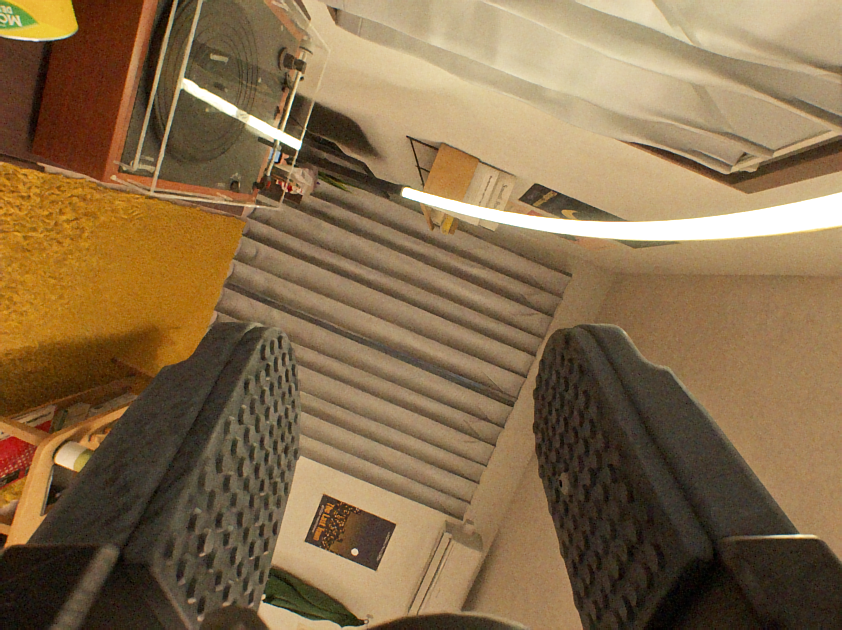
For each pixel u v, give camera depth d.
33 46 0.417
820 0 0.492
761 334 1.487
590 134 1.030
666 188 1.163
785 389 1.308
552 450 0.086
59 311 1.685
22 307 1.523
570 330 0.080
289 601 3.140
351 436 3.040
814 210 0.355
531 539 2.579
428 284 2.903
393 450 3.019
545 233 2.574
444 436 3.015
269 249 2.880
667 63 0.638
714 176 0.967
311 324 2.914
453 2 0.736
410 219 2.867
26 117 0.437
